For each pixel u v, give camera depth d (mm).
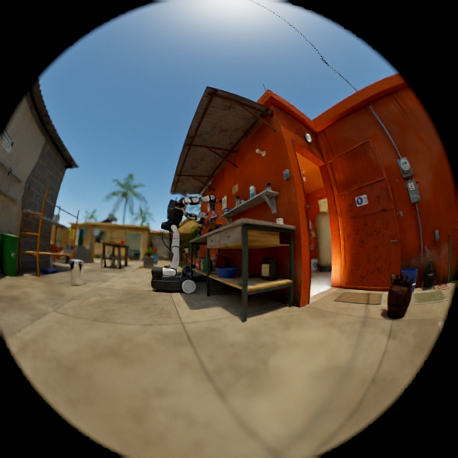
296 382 353
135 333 754
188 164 3055
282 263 1575
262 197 1801
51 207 1938
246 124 1992
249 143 2297
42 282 952
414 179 568
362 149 1302
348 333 581
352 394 142
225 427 177
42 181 1393
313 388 283
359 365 275
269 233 1345
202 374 472
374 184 1176
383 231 1097
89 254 4667
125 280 2483
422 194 479
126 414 146
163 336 791
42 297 628
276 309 1313
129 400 222
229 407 275
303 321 950
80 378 194
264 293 1801
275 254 1693
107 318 848
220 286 2580
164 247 13503
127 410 168
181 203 2147
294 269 1408
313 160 1983
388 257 1000
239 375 465
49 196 1784
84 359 323
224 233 1502
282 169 1612
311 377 353
